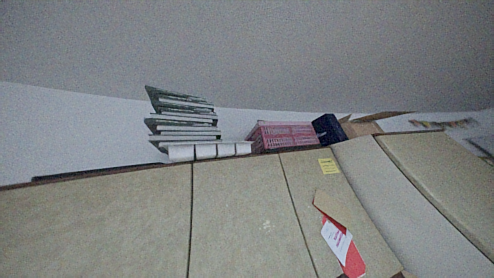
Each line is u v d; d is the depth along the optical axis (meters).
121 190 0.390
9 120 0.656
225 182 0.497
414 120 2.253
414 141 0.696
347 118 0.886
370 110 1.872
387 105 1.811
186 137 0.466
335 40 0.700
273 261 0.451
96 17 0.495
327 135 0.859
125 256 0.350
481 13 0.837
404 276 0.643
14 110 0.673
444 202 0.536
